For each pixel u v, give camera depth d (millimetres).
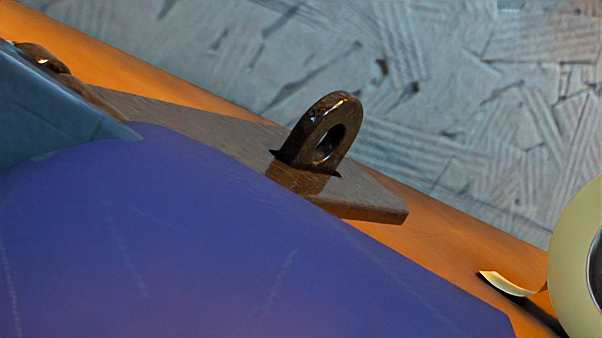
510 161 454
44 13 345
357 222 341
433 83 421
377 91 412
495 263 401
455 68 423
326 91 403
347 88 406
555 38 437
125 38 361
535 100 446
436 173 440
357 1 392
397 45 407
